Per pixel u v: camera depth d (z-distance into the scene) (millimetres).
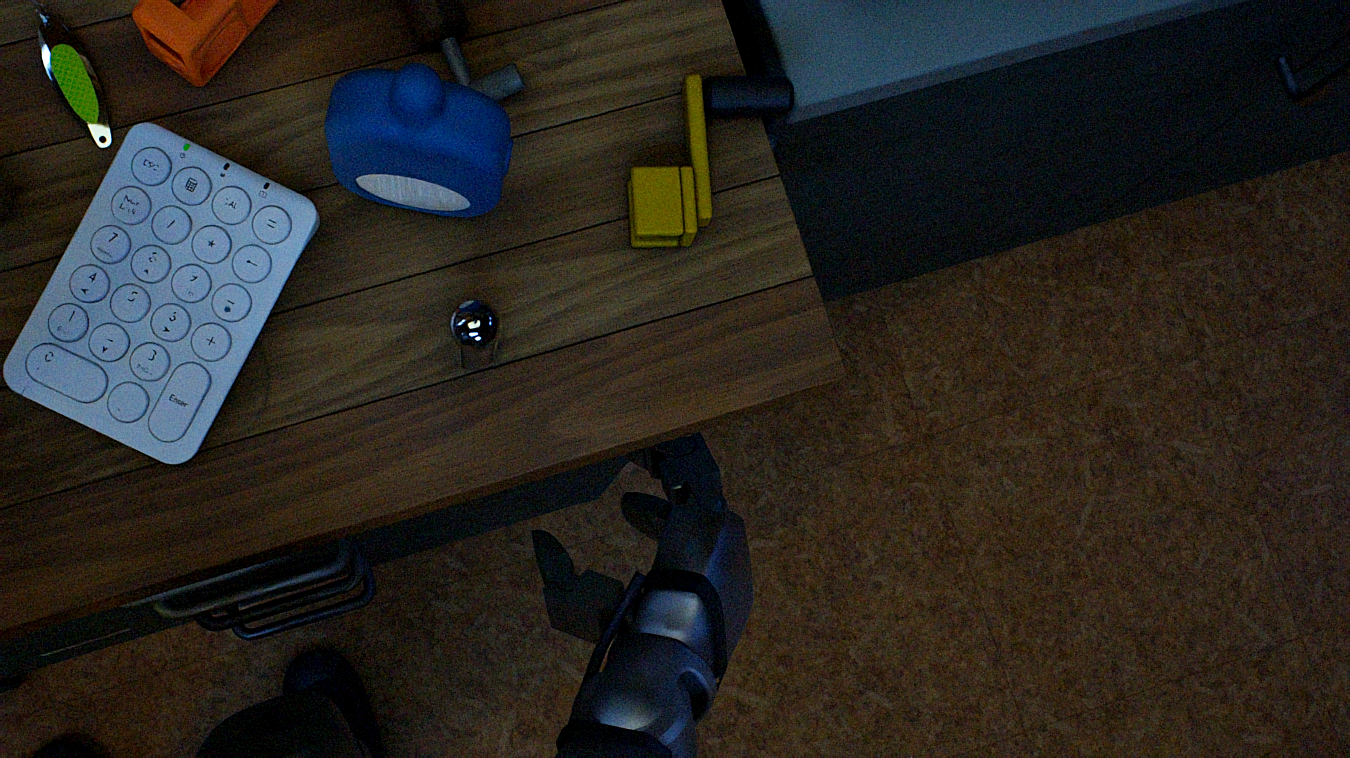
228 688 1595
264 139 773
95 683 1580
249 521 743
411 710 1613
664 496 1680
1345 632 1749
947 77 887
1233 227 1810
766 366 786
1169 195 1662
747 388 783
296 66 781
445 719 1616
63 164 759
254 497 745
